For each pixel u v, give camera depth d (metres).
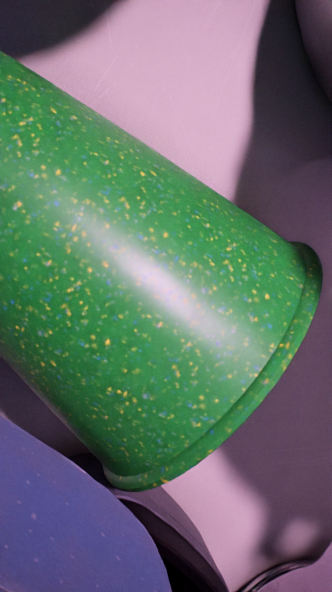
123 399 0.147
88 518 0.055
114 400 0.147
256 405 0.143
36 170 0.139
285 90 0.206
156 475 0.152
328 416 0.256
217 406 0.145
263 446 0.253
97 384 0.147
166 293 0.142
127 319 0.141
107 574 0.051
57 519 0.052
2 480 0.051
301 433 0.255
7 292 0.143
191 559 0.204
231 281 0.147
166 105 0.199
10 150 0.138
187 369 0.143
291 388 0.247
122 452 0.156
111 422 0.151
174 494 0.251
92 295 0.141
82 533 0.053
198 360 0.143
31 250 0.139
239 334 0.145
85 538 0.053
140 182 0.148
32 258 0.140
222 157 0.209
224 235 0.152
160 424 0.147
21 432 0.059
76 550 0.051
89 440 0.162
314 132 0.213
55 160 0.141
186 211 0.150
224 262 0.149
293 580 0.266
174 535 0.207
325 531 0.279
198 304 0.144
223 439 0.144
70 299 0.141
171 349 0.143
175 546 0.200
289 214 0.221
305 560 0.281
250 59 0.200
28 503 0.051
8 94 0.142
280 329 0.148
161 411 0.146
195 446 0.146
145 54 0.192
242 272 0.150
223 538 0.265
